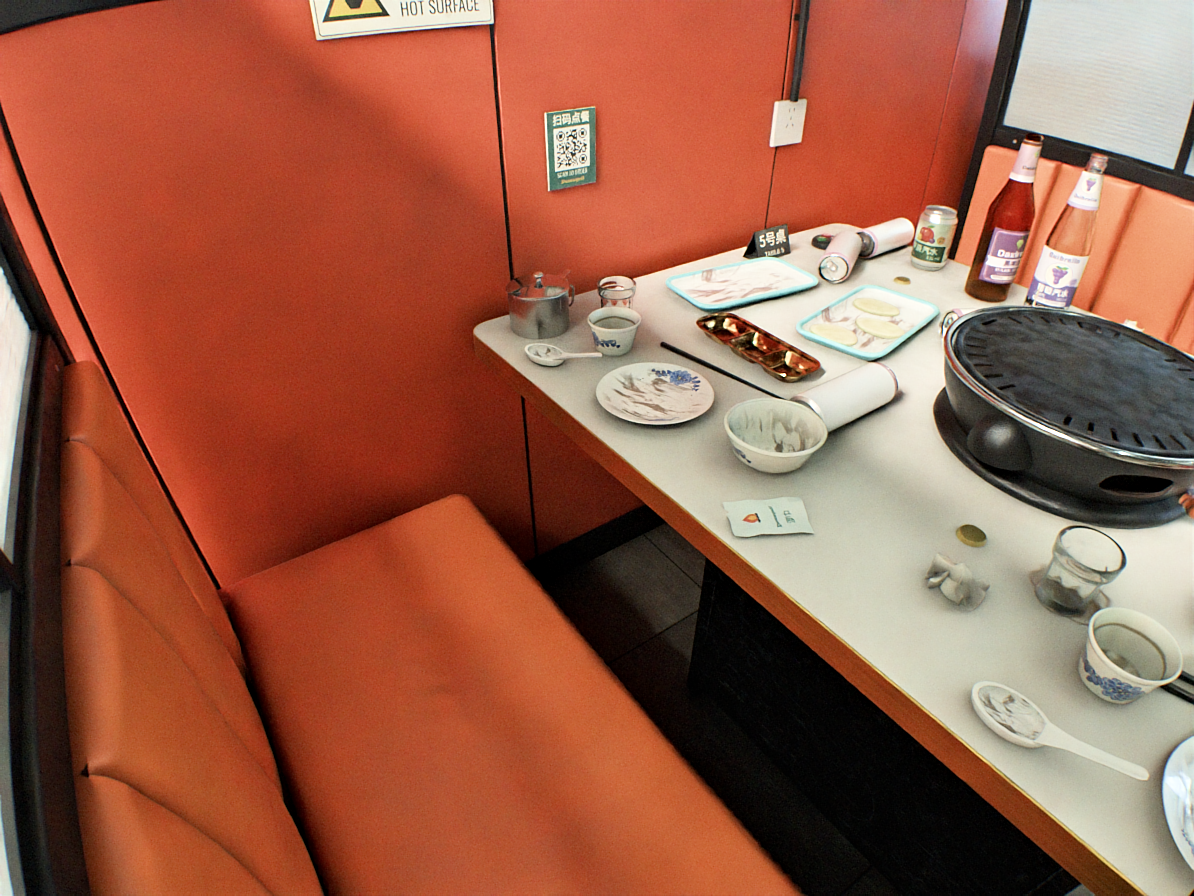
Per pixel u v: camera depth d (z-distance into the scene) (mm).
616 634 1440
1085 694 489
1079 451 601
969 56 1451
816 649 580
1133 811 406
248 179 787
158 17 643
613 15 937
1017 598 574
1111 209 1330
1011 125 1490
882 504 684
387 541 1057
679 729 1254
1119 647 504
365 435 1077
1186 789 402
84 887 261
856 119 1345
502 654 878
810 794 1071
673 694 1317
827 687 933
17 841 238
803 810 1115
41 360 618
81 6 591
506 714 805
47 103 624
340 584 979
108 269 746
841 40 1207
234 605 971
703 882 641
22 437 486
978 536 633
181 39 667
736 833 691
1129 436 599
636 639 1428
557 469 1383
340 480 1094
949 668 519
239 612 957
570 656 882
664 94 1058
